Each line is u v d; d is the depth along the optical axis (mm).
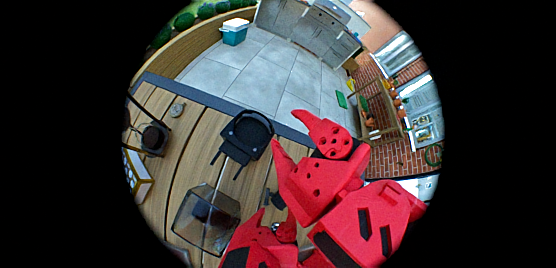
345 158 56
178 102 175
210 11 654
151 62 364
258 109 1075
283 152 111
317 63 1936
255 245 52
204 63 963
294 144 262
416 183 1387
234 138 160
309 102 1419
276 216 193
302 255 165
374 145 1419
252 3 1280
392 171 1063
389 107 1047
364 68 2141
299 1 978
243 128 220
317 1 938
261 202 193
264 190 203
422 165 648
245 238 70
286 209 206
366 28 1290
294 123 1205
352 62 2322
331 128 61
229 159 194
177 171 144
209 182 166
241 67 1150
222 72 1028
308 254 170
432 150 542
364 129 1444
